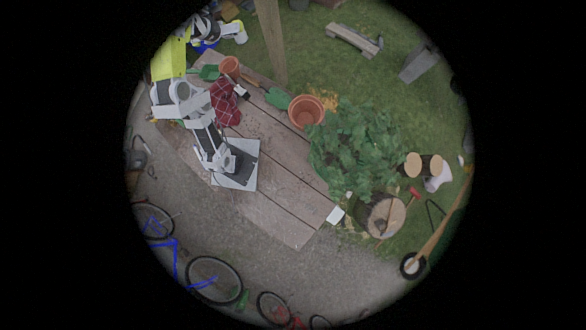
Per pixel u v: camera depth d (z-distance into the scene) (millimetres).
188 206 1400
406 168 1050
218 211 1397
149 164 1430
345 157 213
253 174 543
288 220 549
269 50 895
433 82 1463
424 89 1456
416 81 1462
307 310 1316
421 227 1365
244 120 570
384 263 1347
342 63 1473
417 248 1349
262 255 1369
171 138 570
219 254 1369
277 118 569
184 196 1407
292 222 548
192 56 1504
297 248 542
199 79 584
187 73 542
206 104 280
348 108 303
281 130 567
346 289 1333
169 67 164
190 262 997
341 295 1328
